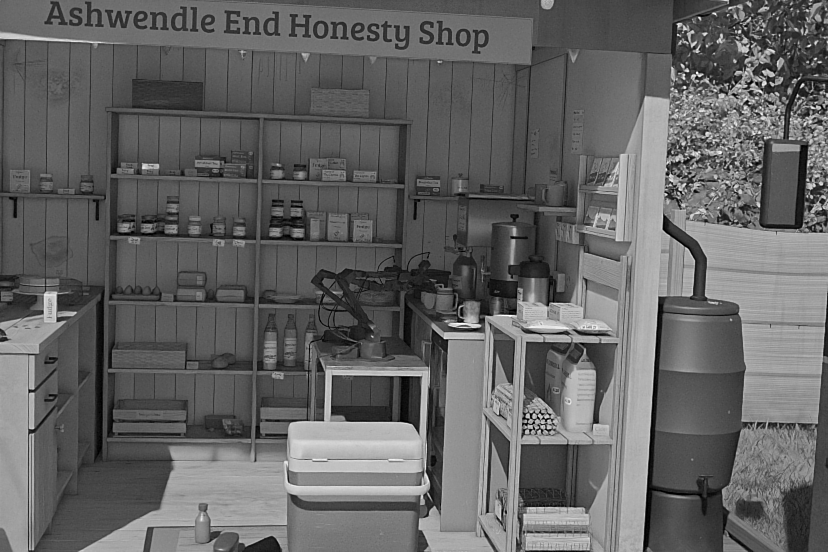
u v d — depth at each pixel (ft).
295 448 10.148
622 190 14.411
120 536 15.913
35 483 14.238
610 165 15.263
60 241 20.380
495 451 16.684
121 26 13.154
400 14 13.569
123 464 19.699
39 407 14.387
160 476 19.045
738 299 29.068
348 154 20.908
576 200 17.040
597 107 16.101
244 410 21.108
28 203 20.244
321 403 21.121
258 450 20.266
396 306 20.349
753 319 29.125
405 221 20.134
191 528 16.346
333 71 20.738
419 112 21.018
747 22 42.184
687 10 14.200
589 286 16.270
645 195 14.233
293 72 20.643
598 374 15.739
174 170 20.010
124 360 19.747
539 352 16.627
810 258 28.981
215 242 19.728
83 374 19.228
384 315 21.287
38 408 14.320
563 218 17.733
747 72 31.929
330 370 16.884
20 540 14.171
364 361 17.407
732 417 15.571
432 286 18.176
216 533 10.949
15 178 19.844
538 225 19.282
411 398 20.328
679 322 15.400
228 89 20.516
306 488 9.964
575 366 14.928
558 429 15.130
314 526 10.224
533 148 19.735
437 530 16.764
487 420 16.374
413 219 21.168
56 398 15.646
